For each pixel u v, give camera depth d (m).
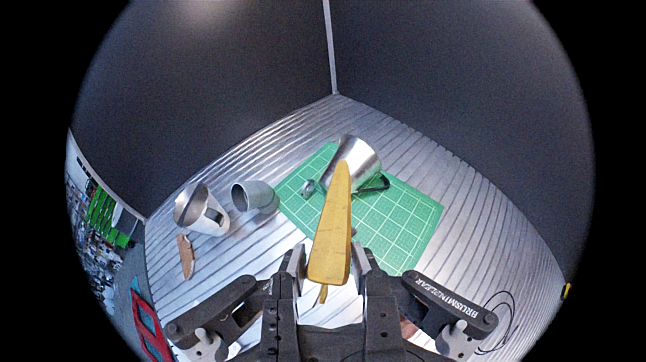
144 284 0.703
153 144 0.362
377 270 0.073
